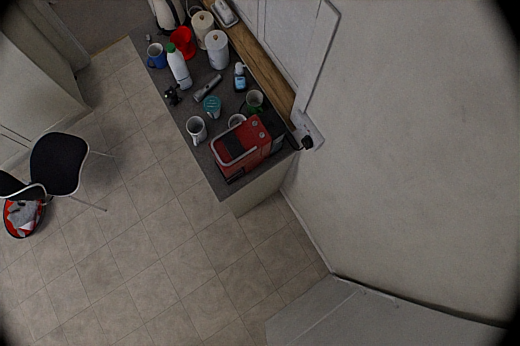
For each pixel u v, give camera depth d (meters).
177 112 1.241
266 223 2.016
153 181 2.099
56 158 1.705
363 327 0.917
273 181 1.566
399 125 0.560
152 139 2.184
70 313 1.857
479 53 0.323
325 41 0.621
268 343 1.383
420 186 0.594
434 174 0.532
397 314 0.842
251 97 1.207
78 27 2.488
